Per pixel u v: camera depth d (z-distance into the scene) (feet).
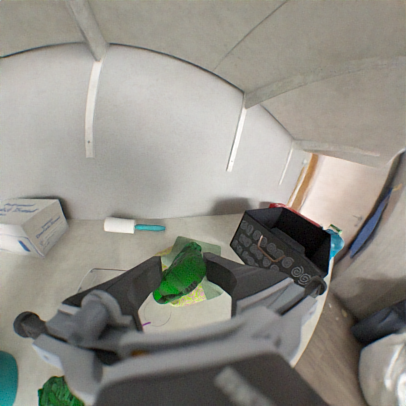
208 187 1.576
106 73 0.437
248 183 1.889
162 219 1.470
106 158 0.853
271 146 1.691
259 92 0.851
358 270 1.490
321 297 0.582
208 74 0.788
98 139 0.728
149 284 0.227
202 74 0.772
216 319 0.505
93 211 1.010
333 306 1.653
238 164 1.592
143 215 1.355
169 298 0.262
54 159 0.554
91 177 0.852
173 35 0.322
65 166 0.651
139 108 0.763
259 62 0.486
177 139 1.085
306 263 0.486
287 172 2.337
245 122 1.276
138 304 0.164
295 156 2.193
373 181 1.641
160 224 1.358
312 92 0.535
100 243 0.800
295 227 1.376
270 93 0.737
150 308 0.491
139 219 1.335
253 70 0.601
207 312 0.545
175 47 0.446
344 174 2.767
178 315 0.495
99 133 0.706
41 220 0.409
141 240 1.024
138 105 0.743
